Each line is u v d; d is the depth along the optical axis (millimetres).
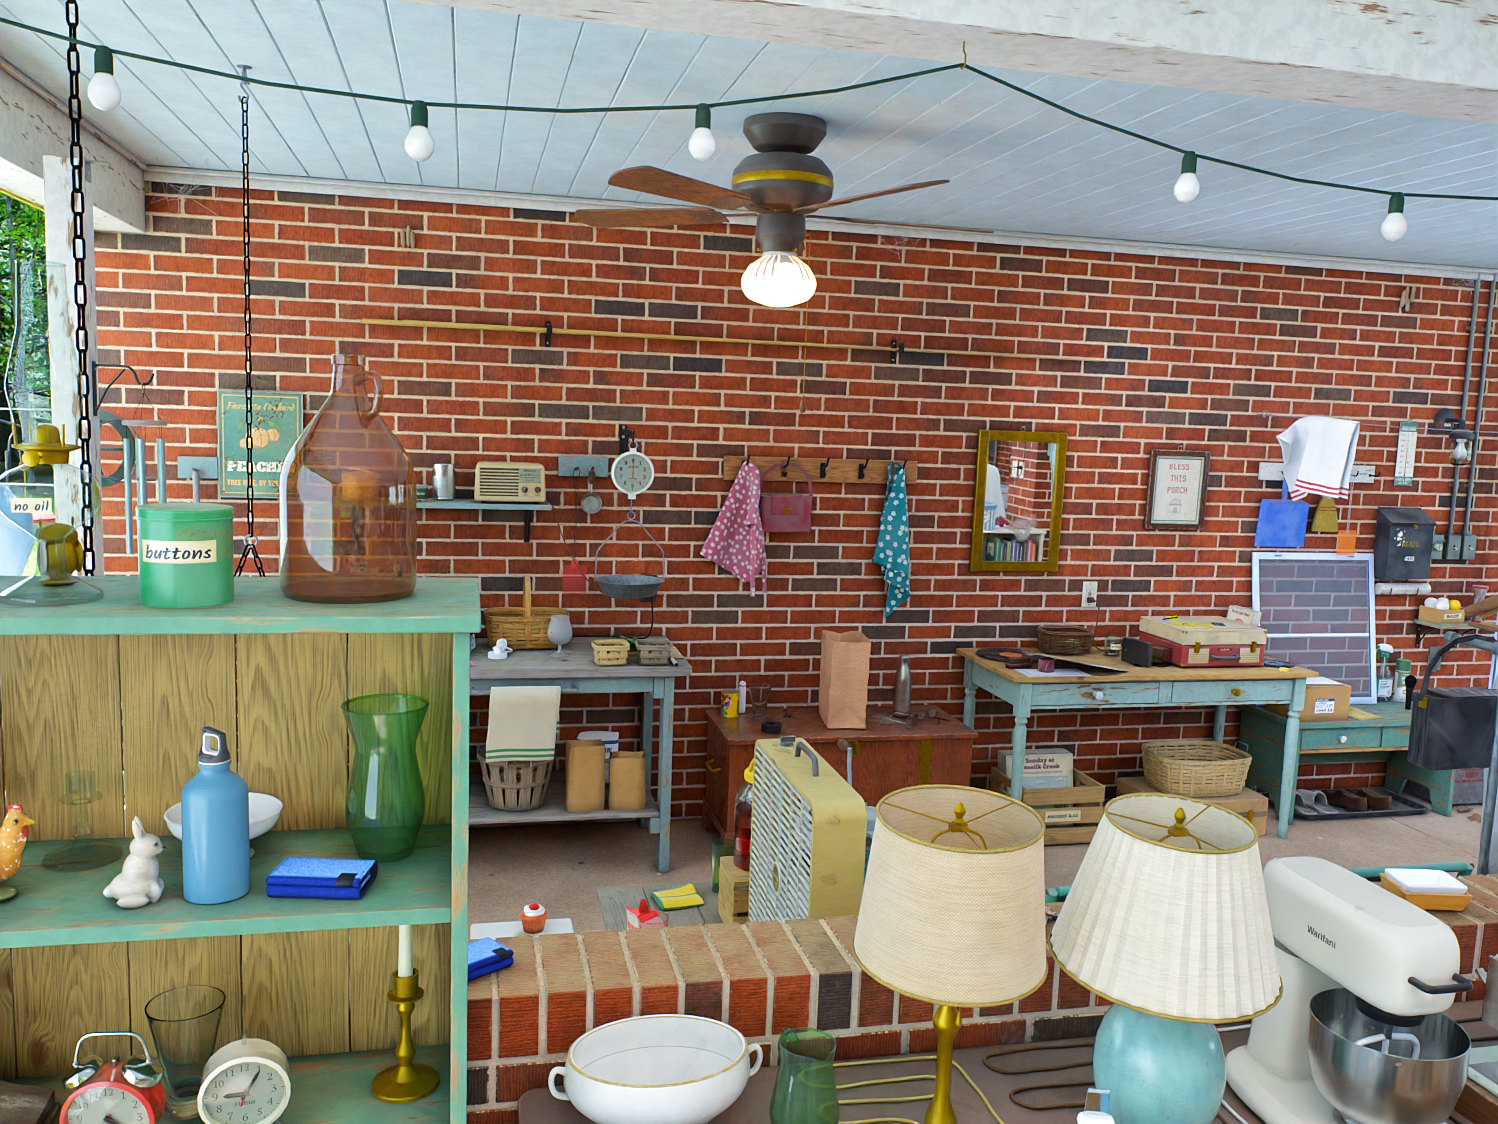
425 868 1512
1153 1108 1553
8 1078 1586
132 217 4169
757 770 2824
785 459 4980
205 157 4122
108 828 1574
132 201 4167
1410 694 5577
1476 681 5956
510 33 2618
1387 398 5625
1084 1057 1894
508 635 4553
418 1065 1639
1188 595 5520
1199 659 5006
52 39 2785
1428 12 1892
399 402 4621
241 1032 1648
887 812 1598
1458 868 2513
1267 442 5508
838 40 1818
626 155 3841
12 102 3061
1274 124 3148
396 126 3551
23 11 2584
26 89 3157
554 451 4778
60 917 1332
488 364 4680
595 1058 1700
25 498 1284
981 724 5365
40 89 3198
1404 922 1607
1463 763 2750
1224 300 5365
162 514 1315
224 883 1381
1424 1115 1573
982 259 5081
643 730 4922
